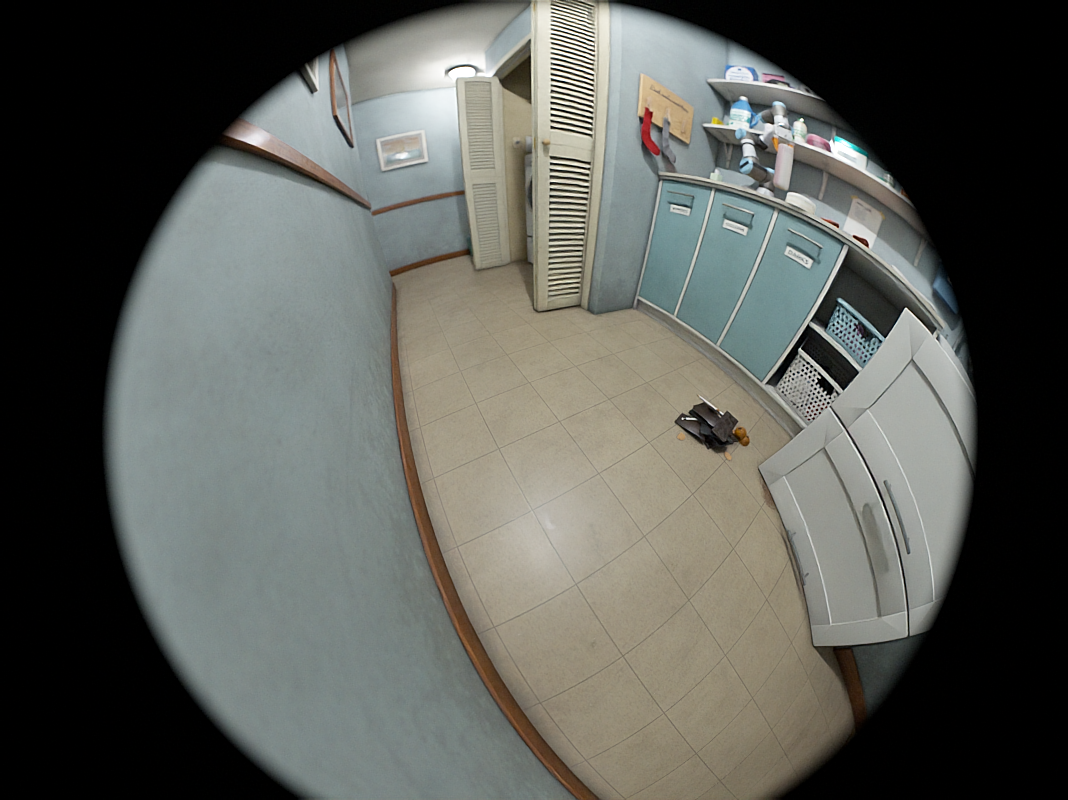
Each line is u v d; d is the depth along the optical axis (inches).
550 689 13.01
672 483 25.25
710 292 33.36
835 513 12.37
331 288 14.76
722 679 10.96
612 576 19.51
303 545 5.67
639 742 8.31
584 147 21.80
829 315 21.77
